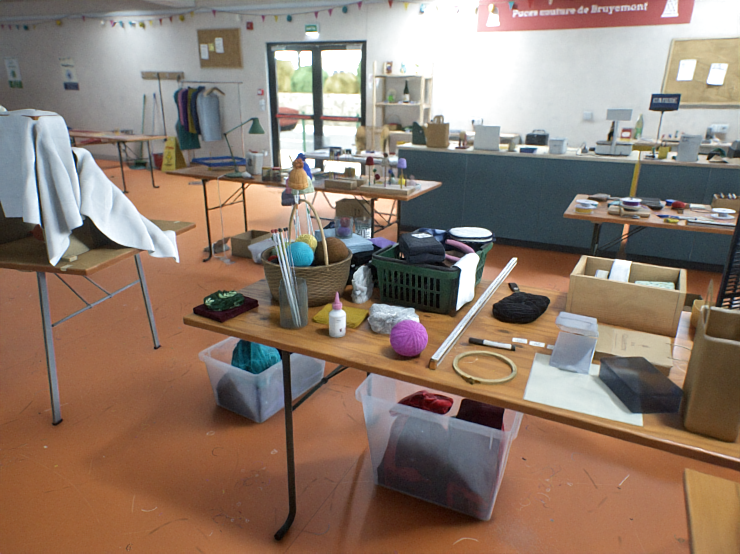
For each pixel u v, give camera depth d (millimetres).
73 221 2001
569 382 1293
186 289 3938
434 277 1631
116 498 1944
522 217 5024
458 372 1318
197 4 8596
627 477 2087
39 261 2117
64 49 10213
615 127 4629
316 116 8321
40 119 1907
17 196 2028
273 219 6084
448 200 5300
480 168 5062
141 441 2252
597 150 4767
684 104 6088
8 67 11065
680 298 1504
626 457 2200
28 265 2081
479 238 1868
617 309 1596
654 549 1766
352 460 2150
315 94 8214
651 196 4496
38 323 3348
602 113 6491
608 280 1586
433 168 5270
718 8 5732
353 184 3726
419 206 5459
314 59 8047
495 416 1872
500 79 6890
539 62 6631
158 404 2512
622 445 2273
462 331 1531
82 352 2993
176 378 2736
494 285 1860
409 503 1933
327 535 1791
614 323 1612
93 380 2711
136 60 9511
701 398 1084
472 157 5065
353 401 2554
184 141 8965
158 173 9141
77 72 10246
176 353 2992
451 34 6994
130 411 2457
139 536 1783
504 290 1885
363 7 7408
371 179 4190
